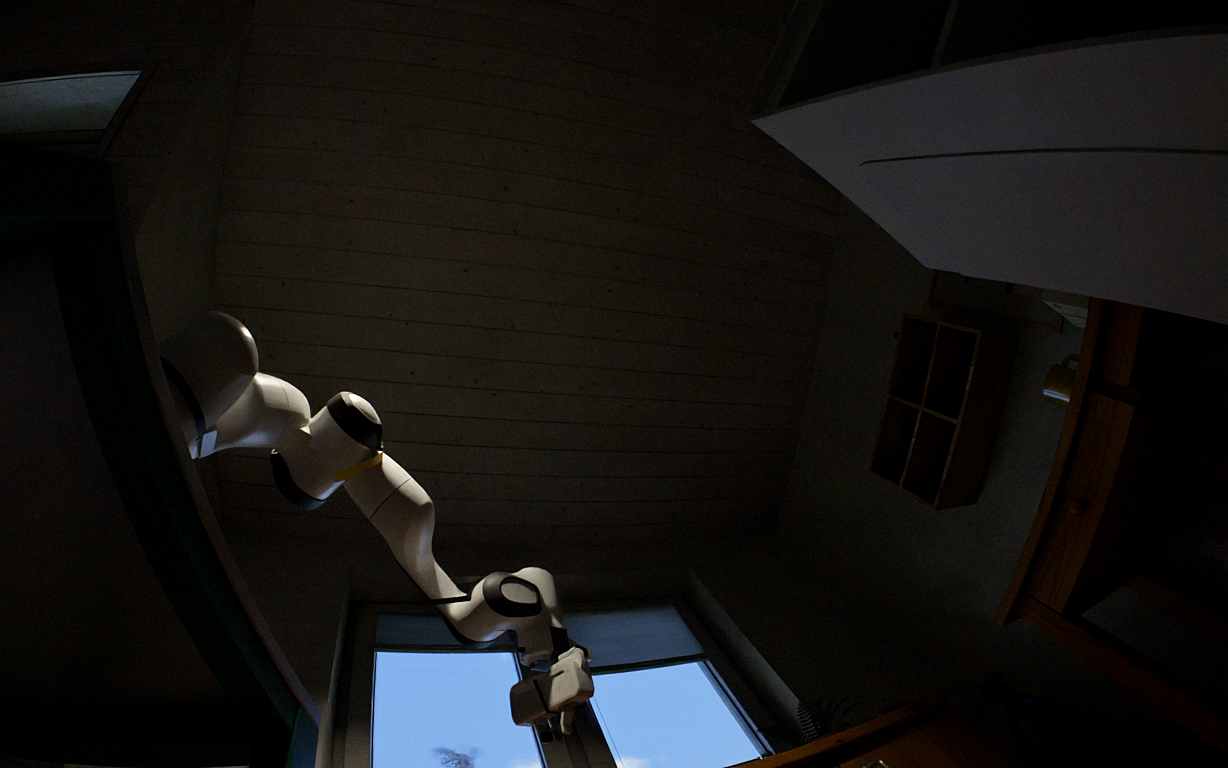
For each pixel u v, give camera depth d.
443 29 1.712
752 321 2.354
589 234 2.053
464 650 1.656
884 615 1.883
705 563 2.314
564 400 2.162
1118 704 0.896
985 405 1.469
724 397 2.390
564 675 0.793
